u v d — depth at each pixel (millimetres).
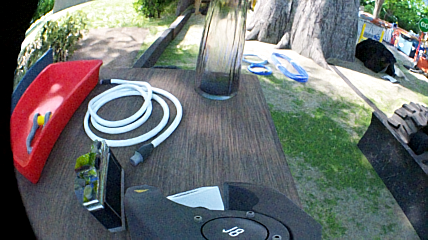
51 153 190
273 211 109
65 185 169
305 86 2789
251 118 376
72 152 212
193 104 374
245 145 319
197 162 273
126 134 276
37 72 262
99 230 153
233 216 100
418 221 1267
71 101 250
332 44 4094
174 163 261
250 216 100
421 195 1314
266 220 99
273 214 105
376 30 9389
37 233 79
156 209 93
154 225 78
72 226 136
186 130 316
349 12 3896
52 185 156
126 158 243
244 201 145
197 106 372
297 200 259
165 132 289
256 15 4569
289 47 4040
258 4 4480
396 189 1519
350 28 4039
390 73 4336
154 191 121
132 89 361
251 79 498
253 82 488
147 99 329
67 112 240
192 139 304
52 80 313
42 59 276
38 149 147
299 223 97
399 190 1493
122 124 284
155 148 272
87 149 229
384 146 1717
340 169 1656
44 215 114
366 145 1887
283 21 3914
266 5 3850
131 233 96
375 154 1782
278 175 286
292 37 3947
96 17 4762
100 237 148
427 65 5492
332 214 1326
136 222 85
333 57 4251
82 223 147
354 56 4378
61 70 316
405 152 1480
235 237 81
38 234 80
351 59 4316
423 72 6032
